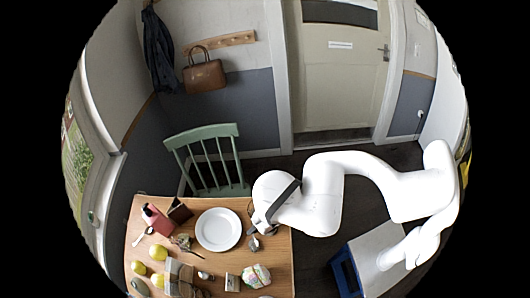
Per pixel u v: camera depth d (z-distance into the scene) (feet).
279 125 5.299
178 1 2.737
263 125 5.351
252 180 5.653
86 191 1.929
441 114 3.745
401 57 3.560
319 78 4.644
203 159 6.254
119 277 1.506
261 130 5.476
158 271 1.745
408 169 5.005
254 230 1.480
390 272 1.724
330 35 3.744
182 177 5.632
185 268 1.695
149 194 3.790
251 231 1.495
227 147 5.928
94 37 1.275
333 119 5.586
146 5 2.483
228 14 3.190
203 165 6.246
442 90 3.367
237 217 2.286
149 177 3.914
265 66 4.133
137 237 2.105
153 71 3.410
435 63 3.298
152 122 4.246
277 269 1.818
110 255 1.680
